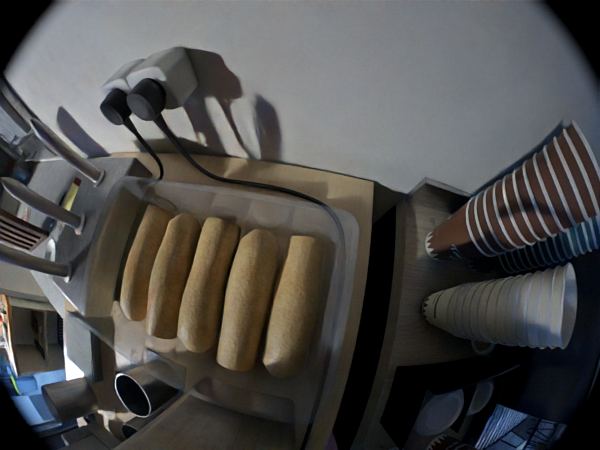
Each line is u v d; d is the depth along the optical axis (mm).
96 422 113
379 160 269
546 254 119
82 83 127
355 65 142
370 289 418
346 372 225
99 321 220
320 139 256
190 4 81
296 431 191
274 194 304
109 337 214
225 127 259
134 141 302
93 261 186
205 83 181
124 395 130
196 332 185
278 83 179
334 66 148
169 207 293
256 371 223
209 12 94
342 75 156
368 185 314
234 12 98
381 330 309
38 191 331
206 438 92
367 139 236
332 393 214
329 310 253
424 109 164
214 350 229
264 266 216
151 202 296
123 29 79
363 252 279
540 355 105
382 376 247
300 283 206
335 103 193
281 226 288
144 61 120
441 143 199
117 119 148
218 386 191
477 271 275
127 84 126
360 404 271
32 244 242
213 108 222
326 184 312
